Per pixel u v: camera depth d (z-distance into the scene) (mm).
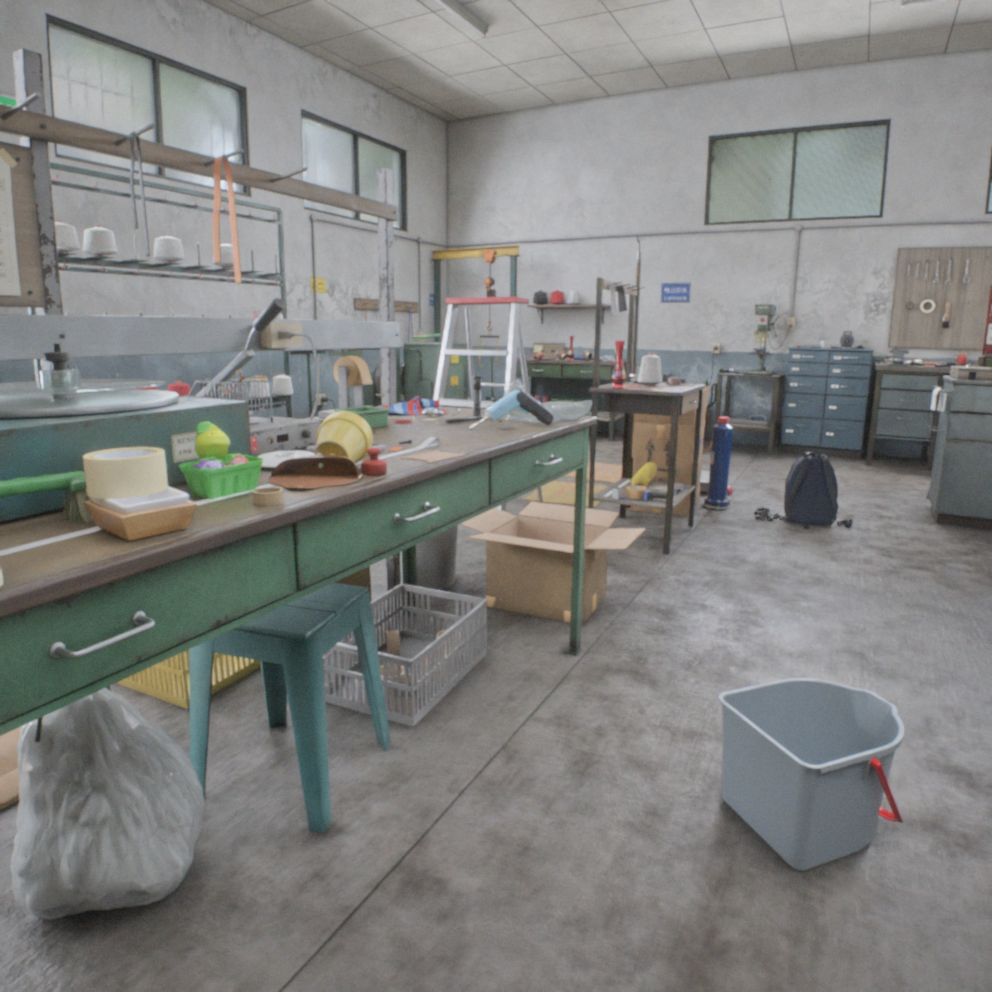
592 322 7311
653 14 4959
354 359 1977
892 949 1130
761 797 1394
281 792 1554
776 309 6419
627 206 6900
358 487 1125
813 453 3790
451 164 7745
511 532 2810
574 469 2055
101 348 1457
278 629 1390
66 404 1041
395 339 2405
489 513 2825
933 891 1253
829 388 5964
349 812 1492
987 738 1755
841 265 6084
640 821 1470
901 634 2406
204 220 5004
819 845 1312
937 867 1314
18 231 1292
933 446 5428
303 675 1381
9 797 1473
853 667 2165
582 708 1932
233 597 925
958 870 1303
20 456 888
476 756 1705
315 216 5982
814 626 2481
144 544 809
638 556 3280
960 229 5592
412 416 2102
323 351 5506
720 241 6541
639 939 1167
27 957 1092
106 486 825
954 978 1066
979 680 2066
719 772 1639
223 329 1744
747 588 2864
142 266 3906
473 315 7978
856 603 2697
